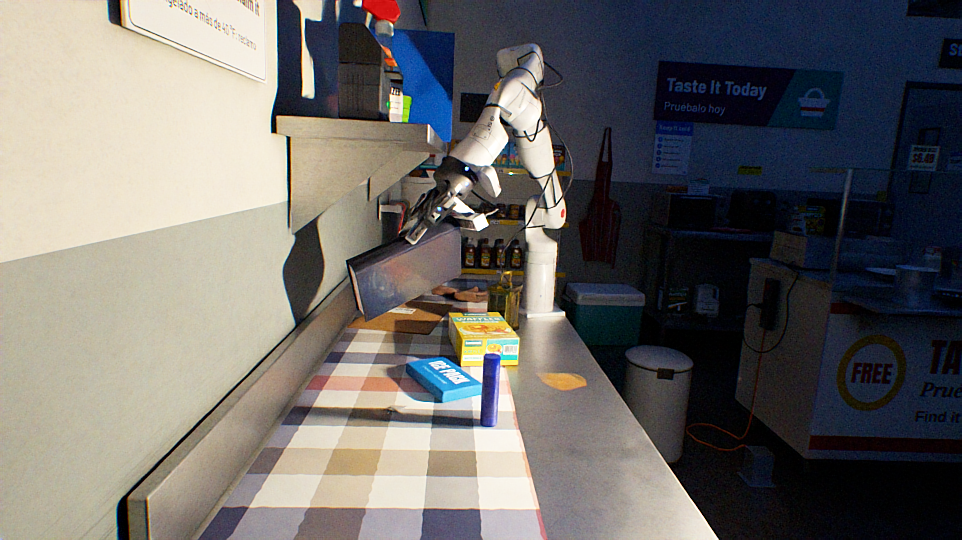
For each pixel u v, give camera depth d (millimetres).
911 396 2311
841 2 4307
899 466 2598
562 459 806
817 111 4436
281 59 901
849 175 2157
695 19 4269
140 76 513
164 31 527
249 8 730
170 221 575
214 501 658
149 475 546
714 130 4424
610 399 1025
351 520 645
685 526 668
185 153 601
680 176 4473
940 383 2308
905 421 2330
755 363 2740
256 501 672
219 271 699
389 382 1047
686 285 4635
